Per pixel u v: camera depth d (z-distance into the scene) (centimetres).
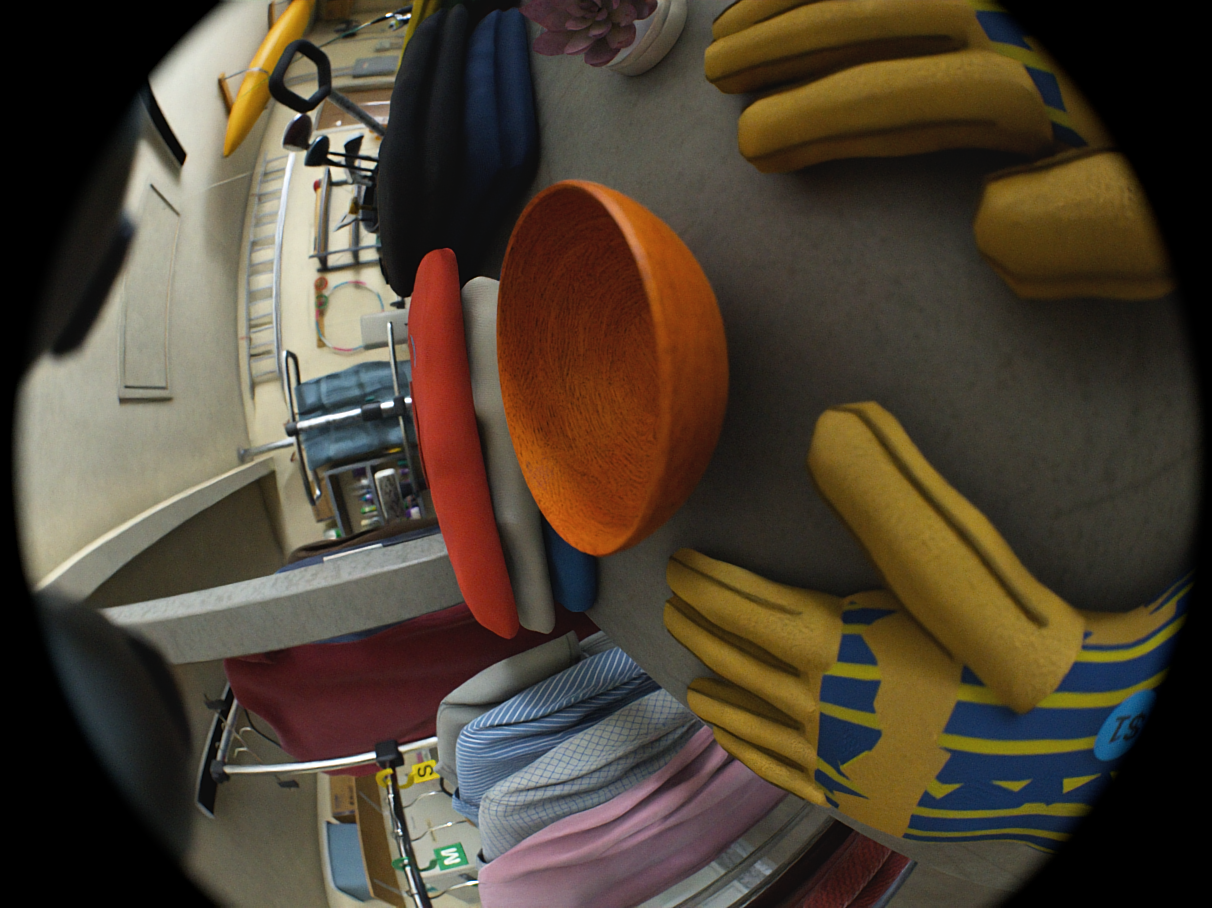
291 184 219.4
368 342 75.0
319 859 77.9
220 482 160.1
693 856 33.6
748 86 6.1
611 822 22.0
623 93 11.5
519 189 21.8
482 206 24.9
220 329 189.8
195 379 152.5
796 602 8.9
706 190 10.1
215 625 27.5
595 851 19.6
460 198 21.7
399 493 81.3
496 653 65.4
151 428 96.3
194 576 121.3
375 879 73.4
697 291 7.0
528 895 16.8
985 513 5.3
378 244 264.4
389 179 15.9
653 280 6.2
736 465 12.3
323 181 214.9
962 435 5.7
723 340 8.0
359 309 300.7
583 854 18.9
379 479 77.6
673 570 13.6
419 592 45.4
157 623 20.2
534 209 10.1
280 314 253.5
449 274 16.8
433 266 16.6
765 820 112.2
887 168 5.2
